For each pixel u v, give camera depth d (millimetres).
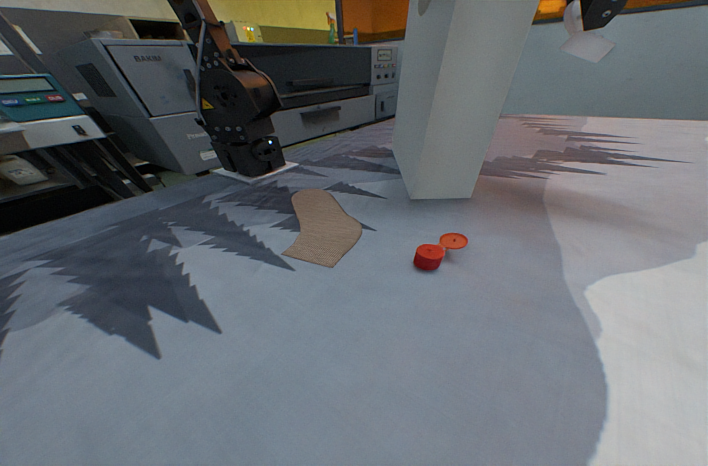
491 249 246
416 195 341
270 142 429
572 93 1430
